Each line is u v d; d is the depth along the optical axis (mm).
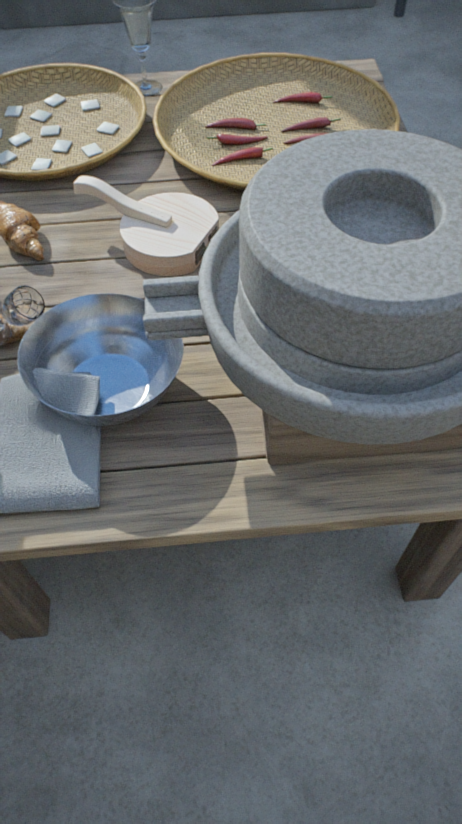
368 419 618
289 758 986
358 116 1225
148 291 741
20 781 974
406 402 653
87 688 1051
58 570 1172
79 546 725
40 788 968
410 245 603
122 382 850
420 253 596
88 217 1068
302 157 691
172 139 1178
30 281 979
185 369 870
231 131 1206
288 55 1300
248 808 948
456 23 2427
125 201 989
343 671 1060
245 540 1200
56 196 1104
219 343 674
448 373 662
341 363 637
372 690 1042
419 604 1123
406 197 693
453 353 633
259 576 1158
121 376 856
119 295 849
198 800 956
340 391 663
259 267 616
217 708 1030
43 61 2309
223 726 1014
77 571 1170
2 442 782
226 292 752
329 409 619
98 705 1036
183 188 1110
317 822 937
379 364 621
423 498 749
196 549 1191
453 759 981
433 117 2045
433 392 660
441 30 2396
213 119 1232
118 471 788
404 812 942
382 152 694
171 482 767
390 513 738
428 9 2501
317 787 963
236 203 1083
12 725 1020
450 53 2290
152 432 810
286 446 742
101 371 860
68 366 854
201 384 855
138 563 1177
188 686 1050
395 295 564
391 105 1185
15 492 731
